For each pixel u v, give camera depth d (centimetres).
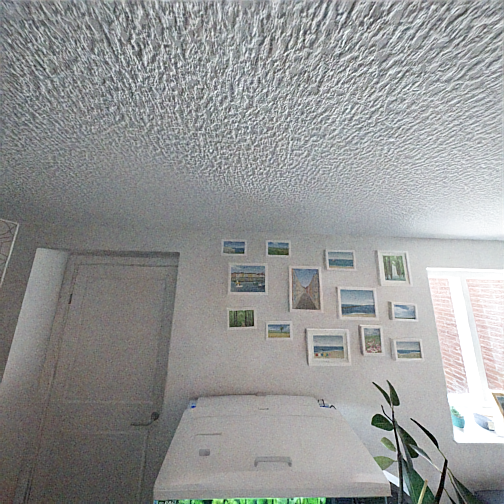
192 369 89.7
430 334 97.6
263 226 93.5
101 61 22.4
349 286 100.9
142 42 20.4
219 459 54.2
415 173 43.9
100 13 18.2
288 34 19.4
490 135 32.0
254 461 52.4
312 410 75.1
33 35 20.1
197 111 28.9
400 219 77.1
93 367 105.8
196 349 91.5
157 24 18.9
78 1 17.5
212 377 89.3
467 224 81.4
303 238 105.3
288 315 96.6
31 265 96.3
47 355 104.5
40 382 101.7
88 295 113.4
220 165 42.8
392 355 94.4
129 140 35.6
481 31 18.8
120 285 115.4
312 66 22.3
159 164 43.1
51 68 23.3
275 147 36.4
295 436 62.1
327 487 50.2
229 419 68.9
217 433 62.9
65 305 110.1
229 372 90.1
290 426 66.2
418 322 98.6
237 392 88.5
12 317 91.0
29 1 17.6
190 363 90.2
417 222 80.5
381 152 37.0
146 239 101.5
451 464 86.2
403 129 31.2
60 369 104.8
